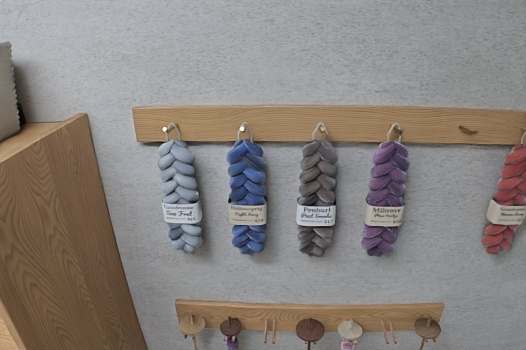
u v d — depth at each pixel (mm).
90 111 781
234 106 742
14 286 538
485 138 733
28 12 692
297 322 988
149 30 701
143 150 814
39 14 693
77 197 745
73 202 729
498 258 886
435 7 648
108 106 774
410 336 1022
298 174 816
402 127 737
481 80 700
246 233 822
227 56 716
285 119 746
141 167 833
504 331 1004
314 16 673
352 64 707
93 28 703
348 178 813
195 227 824
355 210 847
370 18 667
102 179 854
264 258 922
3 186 522
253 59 716
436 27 664
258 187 764
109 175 848
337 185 822
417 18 660
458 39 670
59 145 677
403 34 675
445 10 649
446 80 706
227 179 832
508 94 707
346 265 917
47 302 625
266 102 751
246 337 1056
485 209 826
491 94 710
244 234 823
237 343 964
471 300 952
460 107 727
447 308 967
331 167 736
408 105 734
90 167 800
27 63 740
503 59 677
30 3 683
